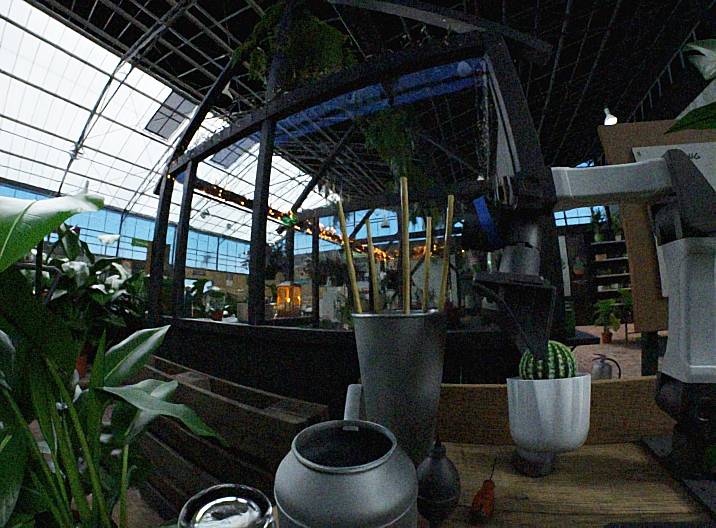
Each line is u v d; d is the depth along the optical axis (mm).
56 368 285
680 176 226
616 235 6383
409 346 344
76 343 1782
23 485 307
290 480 173
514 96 654
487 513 232
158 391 635
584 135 7594
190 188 1361
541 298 272
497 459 366
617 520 180
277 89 1133
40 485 262
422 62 819
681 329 231
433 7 804
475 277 313
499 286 299
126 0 2971
